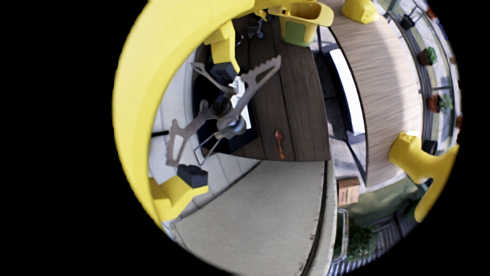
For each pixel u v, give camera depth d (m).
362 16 0.240
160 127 0.197
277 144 0.340
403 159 0.174
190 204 0.177
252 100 0.365
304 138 0.306
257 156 0.375
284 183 0.483
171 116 0.270
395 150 0.240
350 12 0.262
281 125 0.330
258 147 0.370
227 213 0.228
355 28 0.298
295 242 0.114
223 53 0.058
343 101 0.877
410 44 0.297
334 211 0.222
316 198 0.324
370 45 0.286
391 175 0.254
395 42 0.222
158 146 0.163
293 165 0.682
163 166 0.153
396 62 0.242
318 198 0.321
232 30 0.050
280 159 0.340
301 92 0.302
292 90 0.311
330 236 0.111
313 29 0.184
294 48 0.300
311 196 0.345
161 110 0.217
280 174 0.585
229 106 0.072
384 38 0.247
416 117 0.208
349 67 0.353
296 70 0.303
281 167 0.677
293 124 0.316
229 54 0.058
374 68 0.294
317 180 0.457
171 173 0.179
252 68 0.360
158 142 0.169
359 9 0.214
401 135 0.244
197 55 0.400
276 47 0.322
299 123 0.309
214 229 0.109
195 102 0.311
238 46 0.388
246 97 0.062
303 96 0.301
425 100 0.293
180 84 0.327
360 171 0.440
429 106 0.248
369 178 0.306
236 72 0.073
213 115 0.069
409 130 0.229
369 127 0.318
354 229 0.545
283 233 0.158
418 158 0.101
